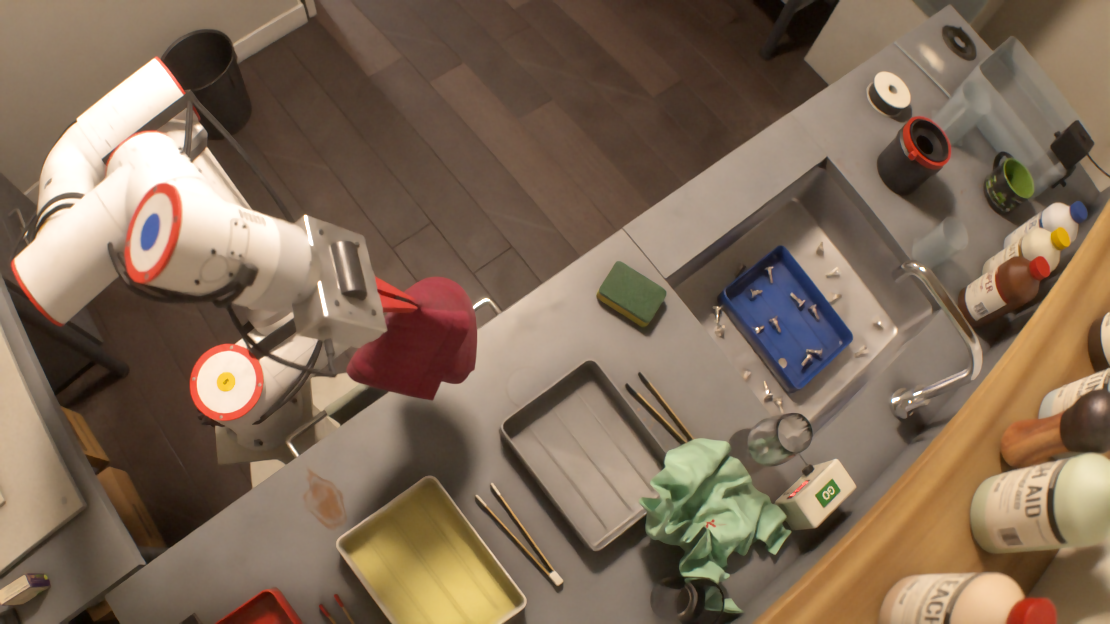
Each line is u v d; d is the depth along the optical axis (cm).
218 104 207.6
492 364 116.6
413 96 230.0
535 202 220.9
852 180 124.8
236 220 56.4
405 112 228.5
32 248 57.6
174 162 59.1
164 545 195.1
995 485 49.0
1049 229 105.9
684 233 121.8
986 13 163.3
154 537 191.5
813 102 128.8
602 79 231.8
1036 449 47.2
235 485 201.3
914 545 51.1
